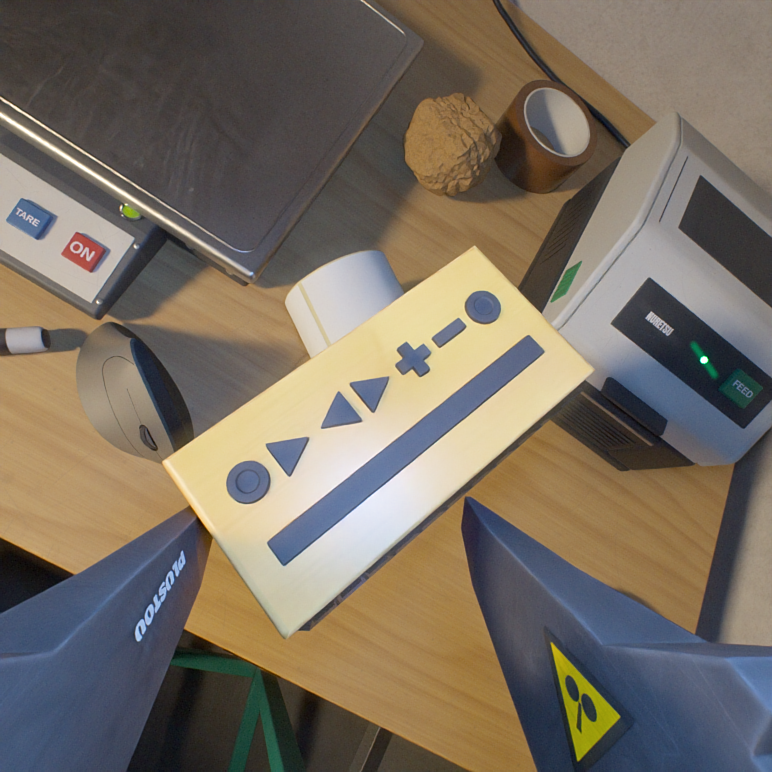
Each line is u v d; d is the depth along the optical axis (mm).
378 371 115
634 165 390
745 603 583
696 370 343
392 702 366
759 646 62
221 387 376
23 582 1041
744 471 680
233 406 376
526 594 90
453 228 476
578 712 74
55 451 333
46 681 63
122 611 80
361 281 333
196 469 104
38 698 62
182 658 925
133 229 342
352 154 458
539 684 86
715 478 513
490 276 127
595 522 455
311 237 427
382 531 103
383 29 427
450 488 108
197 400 368
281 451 106
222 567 349
